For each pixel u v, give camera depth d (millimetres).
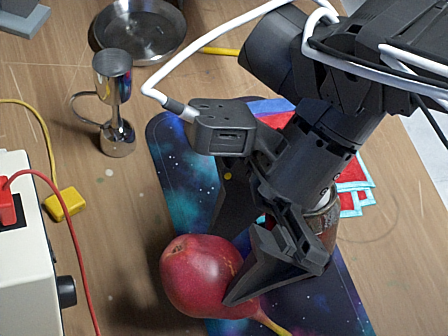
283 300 1066
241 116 887
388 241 1113
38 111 1210
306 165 900
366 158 1178
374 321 1056
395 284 1082
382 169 1169
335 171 909
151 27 1287
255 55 897
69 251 1098
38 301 922
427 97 812
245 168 970
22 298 913
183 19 1279
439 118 1278
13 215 915
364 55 806
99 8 1311
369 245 1110
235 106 901
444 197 1209
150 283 1077
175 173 1159
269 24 891
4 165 968
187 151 1177
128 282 1077
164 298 1067
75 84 1236
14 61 1255
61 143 1183
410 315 1061
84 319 1052
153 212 1130
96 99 1223
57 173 1158
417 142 1256
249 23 1300
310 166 900
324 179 908
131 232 1114
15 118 1203
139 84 1238
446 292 1078
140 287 1074
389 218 1131
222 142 877
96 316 1054
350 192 1142
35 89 1230
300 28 892
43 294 917
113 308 1059
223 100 906
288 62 887
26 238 922
